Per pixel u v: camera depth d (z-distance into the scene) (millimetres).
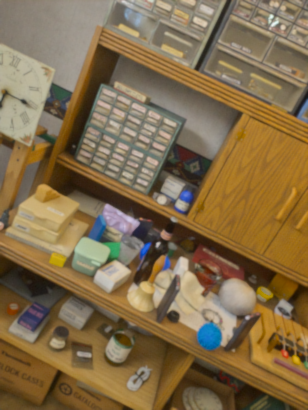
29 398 1322
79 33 1392
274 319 1140
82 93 1180
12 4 1410
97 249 1024
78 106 1201
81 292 978
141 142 1273
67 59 1430
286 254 1174
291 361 1024
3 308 1179
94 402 1325
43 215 1025
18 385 1305
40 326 1152
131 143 1197
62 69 1445
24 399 1327
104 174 1249
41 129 1252
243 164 1117
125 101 1160
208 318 1054
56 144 1222
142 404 1078
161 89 1391
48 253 1027
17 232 1030
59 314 1242
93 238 1125
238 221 1174
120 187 1221
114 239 1155
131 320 967
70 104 1172
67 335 1110
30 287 1274
